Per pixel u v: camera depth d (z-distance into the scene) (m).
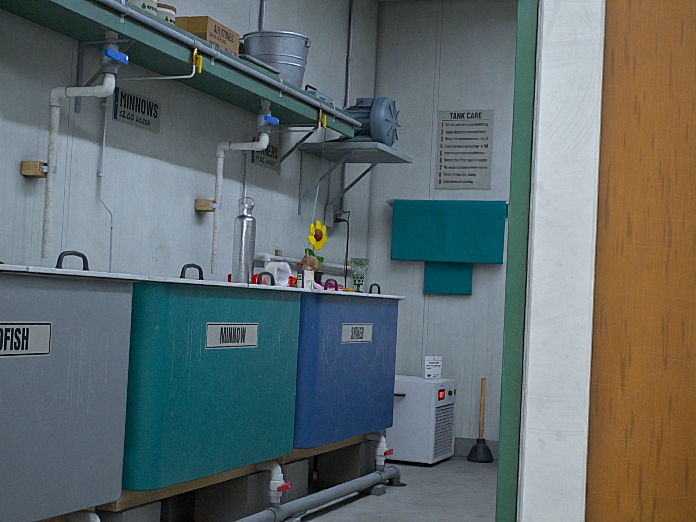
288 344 3.663
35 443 2.410
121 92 3.752
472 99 5.929
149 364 2.889
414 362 5.967
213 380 3.175
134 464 2.878
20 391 2.356
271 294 3.525
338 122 4.761
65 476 2.518
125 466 2.885
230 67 3.806
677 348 1.063
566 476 1.079
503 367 1.121
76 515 2.676
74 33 3.421
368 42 6.005
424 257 5.891
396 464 5.453
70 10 2.945
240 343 3.328
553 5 1.108
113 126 3.721
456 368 5.884
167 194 4.067
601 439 1.083
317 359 3.907
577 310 1.084
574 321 1.084
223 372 3.232
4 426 2.310
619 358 1.081
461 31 5.970
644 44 1.088
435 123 5.994
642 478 1.068
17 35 3.237
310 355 3.884
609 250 1.090
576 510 1.074
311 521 3.924
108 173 3.702
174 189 4.113
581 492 1.074
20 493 2.367
